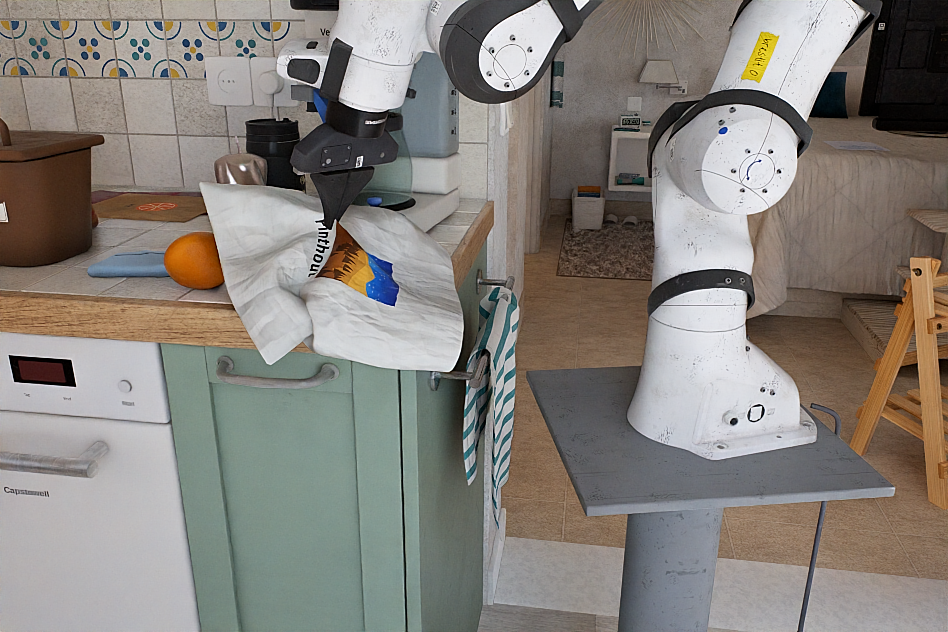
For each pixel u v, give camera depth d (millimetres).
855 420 2537
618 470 870
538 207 4286
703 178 766
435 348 829
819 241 3229
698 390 890
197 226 1226
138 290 933
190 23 1381
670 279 878
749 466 879
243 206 895
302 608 1042
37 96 1473
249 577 1038
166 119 1448
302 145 801
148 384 952
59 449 1012
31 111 1485
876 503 2098
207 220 1263
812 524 2009
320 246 886
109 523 1042
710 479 854
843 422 2524
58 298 904
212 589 1045
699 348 887
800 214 3191
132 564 1060
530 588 1773
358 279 847
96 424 990
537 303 3582
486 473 1611
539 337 3195
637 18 4758
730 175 749
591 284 3846
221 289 938
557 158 5119
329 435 943
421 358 826
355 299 832
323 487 970
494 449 1070
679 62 4806
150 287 944
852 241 3195
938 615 1698
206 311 874
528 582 1792
